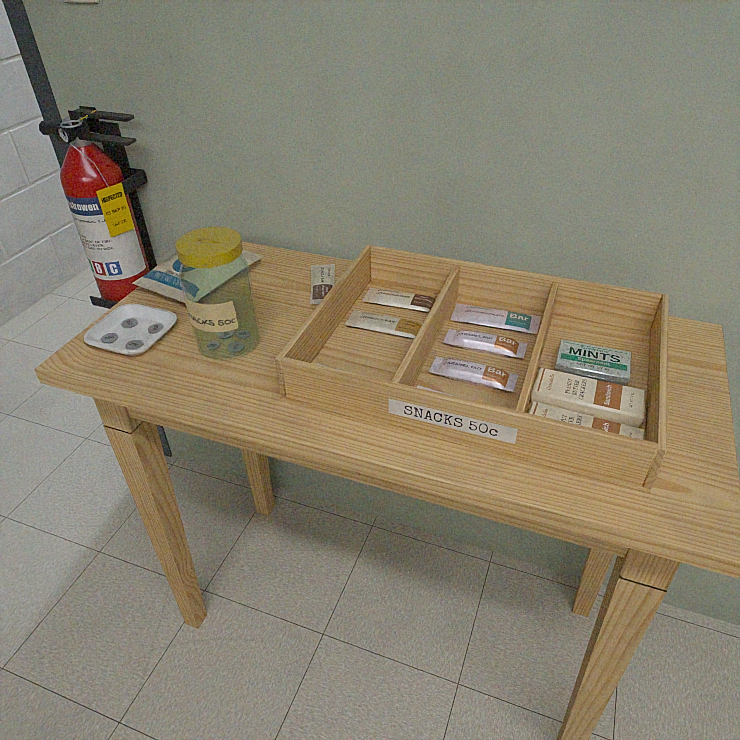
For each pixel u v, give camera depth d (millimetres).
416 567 1465
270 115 1005
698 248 889
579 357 824
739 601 1294
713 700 1221
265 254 1117
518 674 1266
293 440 751
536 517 677
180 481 1686
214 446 1654
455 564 1470
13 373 2067
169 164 1139
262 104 998
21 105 2172
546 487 686
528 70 828
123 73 1057
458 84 871
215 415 786
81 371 861
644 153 839
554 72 818
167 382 839
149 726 1201
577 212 920
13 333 2249
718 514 653
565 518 661
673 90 782
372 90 920
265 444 777
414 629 1345
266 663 1293
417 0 825
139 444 983
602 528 650
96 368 866
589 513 657
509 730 1184
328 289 995
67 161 1079
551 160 888
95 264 1185
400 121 933
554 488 685
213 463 1708
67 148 1196
